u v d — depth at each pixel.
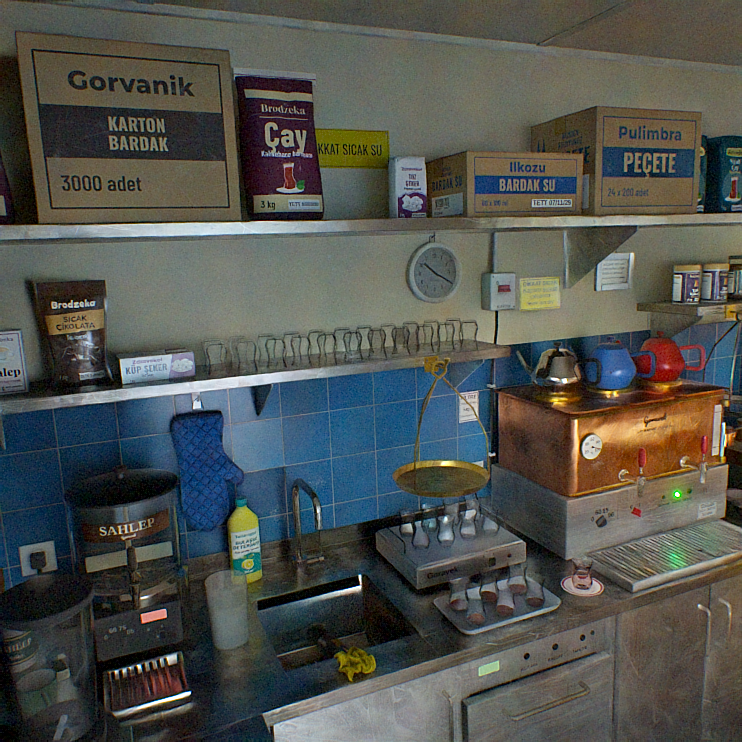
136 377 1.583
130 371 1.575
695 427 2.042
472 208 1.711
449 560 1.812
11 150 1.567
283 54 1.785
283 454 1.954
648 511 2.010
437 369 1.848
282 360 1.844
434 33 1.930
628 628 1.750
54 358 1.557
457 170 1.730
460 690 1.575
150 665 1.468
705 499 2.106
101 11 1.598
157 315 1.758
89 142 1.316
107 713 1.117
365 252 1.969
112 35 1.615
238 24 1.728
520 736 1.656
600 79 2.212
